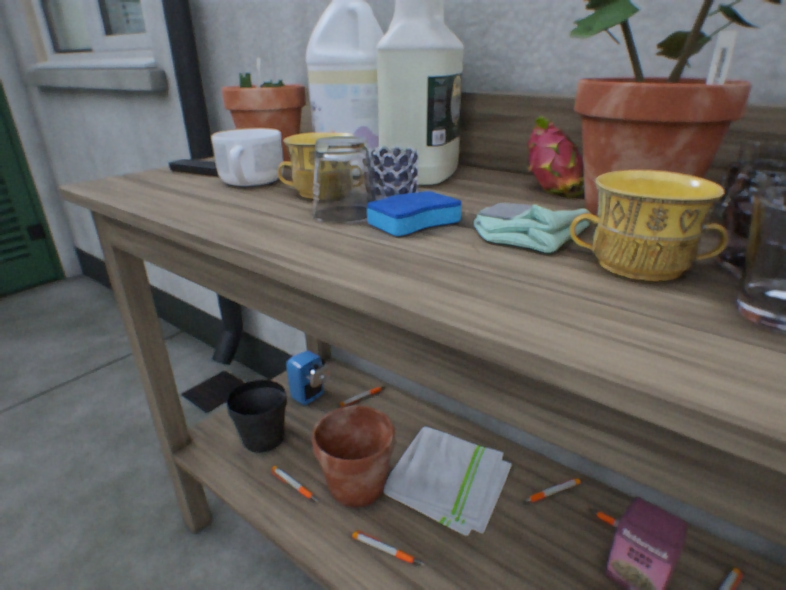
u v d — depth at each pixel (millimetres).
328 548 860
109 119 1817
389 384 1289
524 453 1059
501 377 410
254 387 1121
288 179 843
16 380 1770
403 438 1107
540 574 811
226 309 1617
